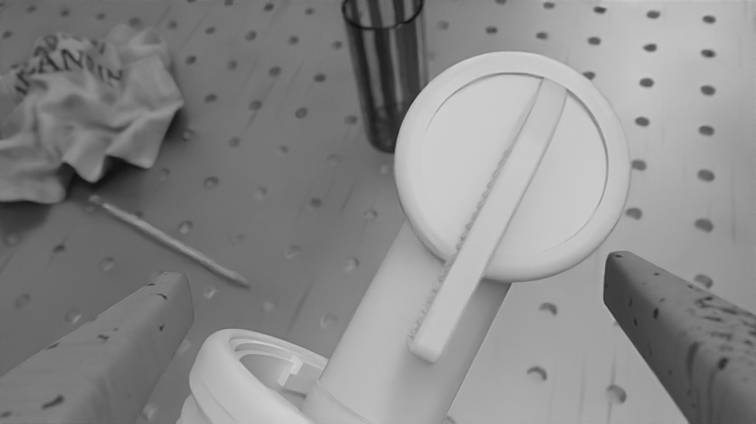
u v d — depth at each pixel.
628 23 0.594
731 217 0.457
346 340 0.102
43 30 0.711
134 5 0.718
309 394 0.103
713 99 0.525
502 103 0.094
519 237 0.091
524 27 0.610
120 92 0.595
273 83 0.607
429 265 0.098
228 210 0.520
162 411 0.423
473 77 0.093
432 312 0.078
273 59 0.629
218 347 0.093
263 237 0.499
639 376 0.397
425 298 0.097
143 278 0.490
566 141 0.093
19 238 0.531
